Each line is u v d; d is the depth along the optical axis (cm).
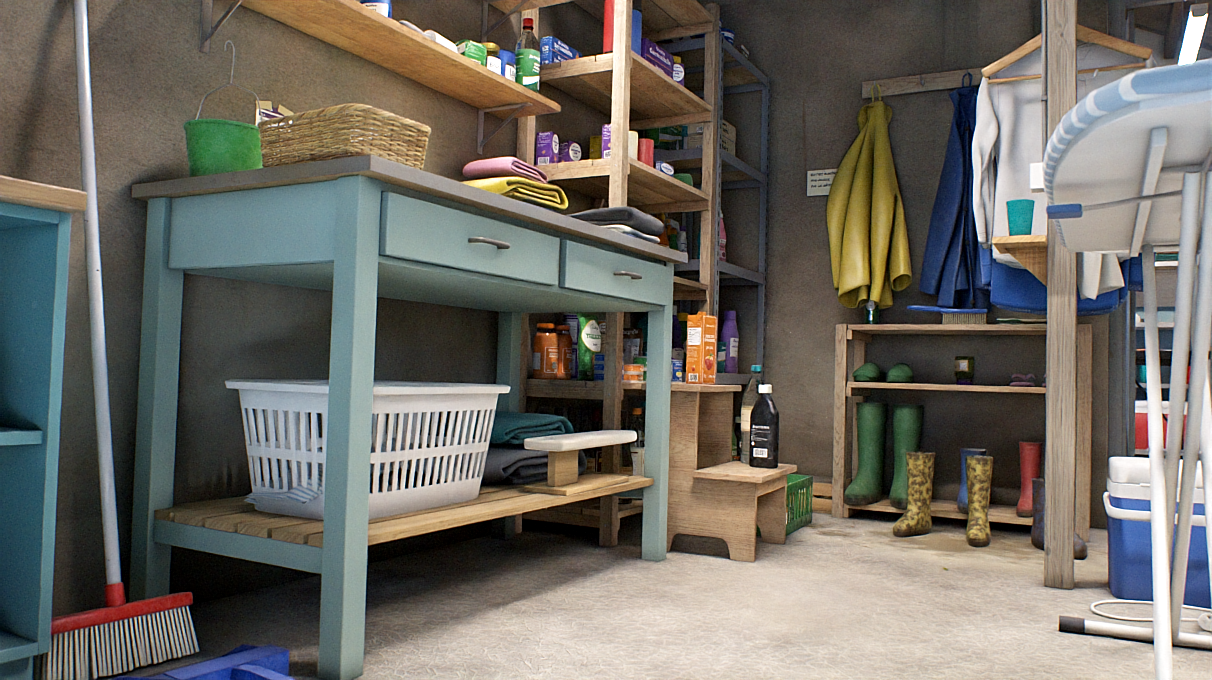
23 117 163.6
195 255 175.9
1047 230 240.6
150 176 186.1
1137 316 651.6
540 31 314.5
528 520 309.4
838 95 391.0
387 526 167.9
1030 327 317.8
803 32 400.0
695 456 268.0
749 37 412.3
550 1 285.1
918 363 369.3
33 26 164.9
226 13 193.7
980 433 356.4
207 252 174.2
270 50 212.8
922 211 371.5
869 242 357.0
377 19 212.9
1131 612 211.1
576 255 213.6
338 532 151.8
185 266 177.2
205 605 195.1
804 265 394.5
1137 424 628.0
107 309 178.1
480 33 284.4
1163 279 652.5
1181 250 128.2
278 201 165.3
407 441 181.1
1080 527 306.7
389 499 178.7
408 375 256.0
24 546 137.3
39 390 137.3
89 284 160.1
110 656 147.8
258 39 209.8
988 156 264.8
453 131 273.0
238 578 205.6
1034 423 347.1
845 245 358.1
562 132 327.5
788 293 397.4
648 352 261.2
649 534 258.1
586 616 196.7
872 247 353.5
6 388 141.9
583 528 307.6
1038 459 326.2
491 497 210.2
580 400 339.6
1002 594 226.8
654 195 337.9
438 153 267.0
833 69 392.6
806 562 261.0
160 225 179.2
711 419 300.8
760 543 289.0
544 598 211.2
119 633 150.4
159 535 176.4
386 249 157.6
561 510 290.8
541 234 200.4
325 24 215.8
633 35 303.3
